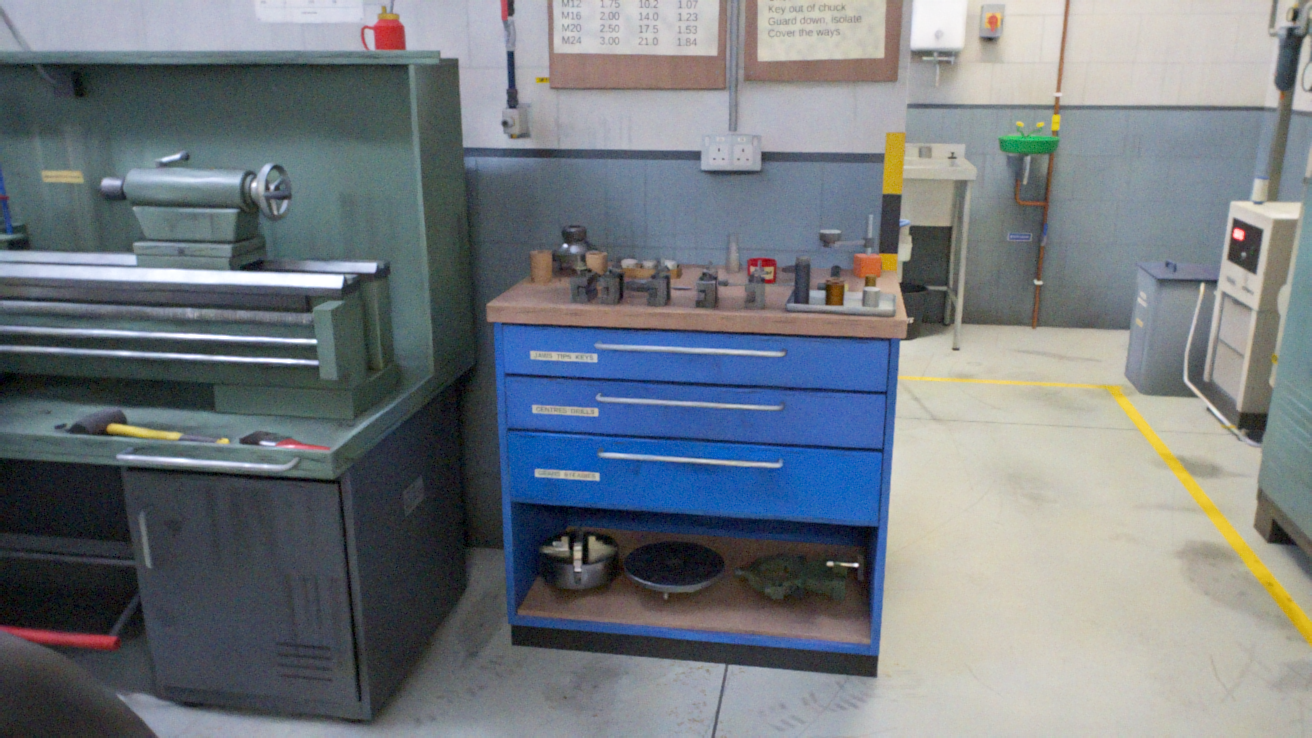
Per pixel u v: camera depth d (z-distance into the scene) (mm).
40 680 410
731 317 2234
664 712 2331
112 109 2686
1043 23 5248
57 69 2679
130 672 2483
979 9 5277
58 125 2722
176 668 2276
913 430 4097
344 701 2229
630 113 2685
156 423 2241
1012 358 5079
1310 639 2622
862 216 2664
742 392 2286
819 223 2687
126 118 2687
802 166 2653
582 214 2780
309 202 2671
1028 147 5075
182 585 2212
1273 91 5096
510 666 2507
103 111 2691
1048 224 5515
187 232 2271
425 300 2410
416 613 2473
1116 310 5584
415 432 2415
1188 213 5390
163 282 2231
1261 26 5097
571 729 2272
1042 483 3586
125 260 2423
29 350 2291
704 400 2306
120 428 2113
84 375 2343
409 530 2407
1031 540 3162
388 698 2382
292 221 2693
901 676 2467
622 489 2399
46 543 3143
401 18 2710
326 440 2141
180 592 2218
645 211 2750
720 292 2431
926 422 4187
